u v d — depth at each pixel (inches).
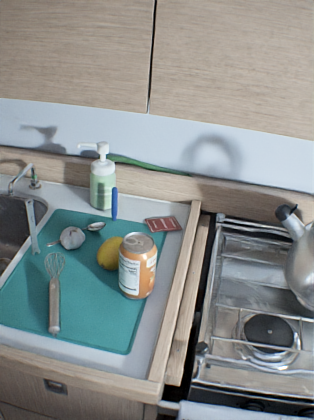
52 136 42.88
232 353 28.20
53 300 27.06
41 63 31.26
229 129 39.06
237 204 38.87
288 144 38.77
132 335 26.48
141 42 29.12
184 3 26.99
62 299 28.47
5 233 41.85
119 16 28.25
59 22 29.14
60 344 25.35
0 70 32.12
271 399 25.27
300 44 27.11
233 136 39.38
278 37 27.15
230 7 26.60
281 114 30.30
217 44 28.26
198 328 32.25
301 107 29.69
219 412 22.56
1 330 25.64
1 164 41.16
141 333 26.77
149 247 27.15
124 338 26.22
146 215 37.87
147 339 26.40
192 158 41.50
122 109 32.41
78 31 29.34
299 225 31.15
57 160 39.73
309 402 24.86
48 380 24.70
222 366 27.23
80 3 28.08
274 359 27.59
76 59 30.65
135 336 26.44
